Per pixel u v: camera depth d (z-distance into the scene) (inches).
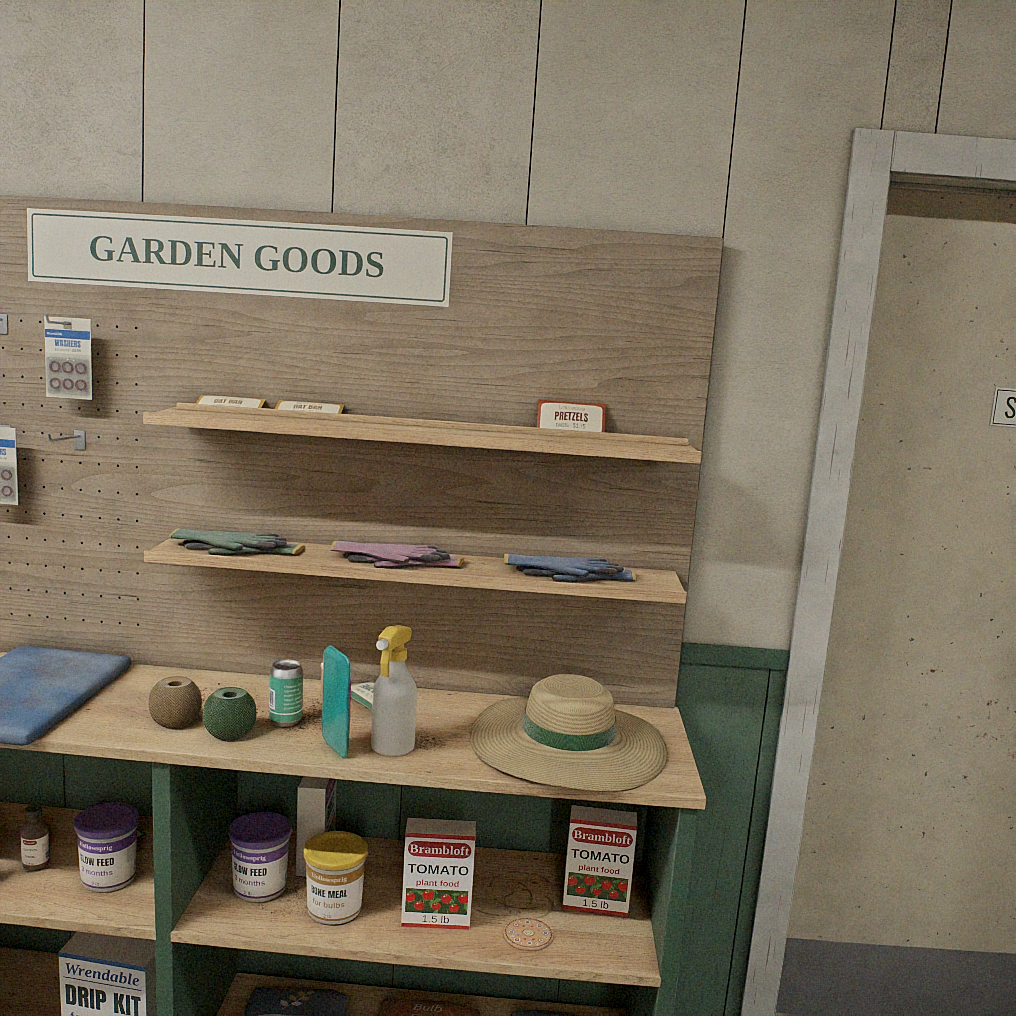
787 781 86.93
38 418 83.09
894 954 95.03
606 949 75.75
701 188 78.25
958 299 83.05
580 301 79.09
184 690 74.41
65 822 88.16
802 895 94.31
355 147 78.92
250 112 78.77
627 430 80.89
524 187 78.89
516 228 78.24
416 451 82.07
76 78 78.88
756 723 86.61
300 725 76.96
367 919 77.50
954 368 84.17
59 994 88.09
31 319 81.49
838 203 77.95
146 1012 79.95
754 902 89.96
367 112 78.35
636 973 73.13
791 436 81.66
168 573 85.16
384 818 90.09
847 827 92.74
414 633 85.12
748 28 75.77
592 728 73.24
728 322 80.15
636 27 76.16
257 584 84.96
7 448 81.74
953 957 94.81
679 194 78.42
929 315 83.43
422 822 76.97
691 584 84.48
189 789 76.18
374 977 93.38
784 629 84.85
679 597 75.83
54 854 83.03
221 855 84.91
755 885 89.62
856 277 78.44
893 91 76.13
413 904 76.54
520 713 80.40
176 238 79.63
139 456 83.29
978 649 88.81
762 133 77.22
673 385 80.01
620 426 80.85
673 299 78.71
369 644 85.51
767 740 86.87
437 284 79.35
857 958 95.30
